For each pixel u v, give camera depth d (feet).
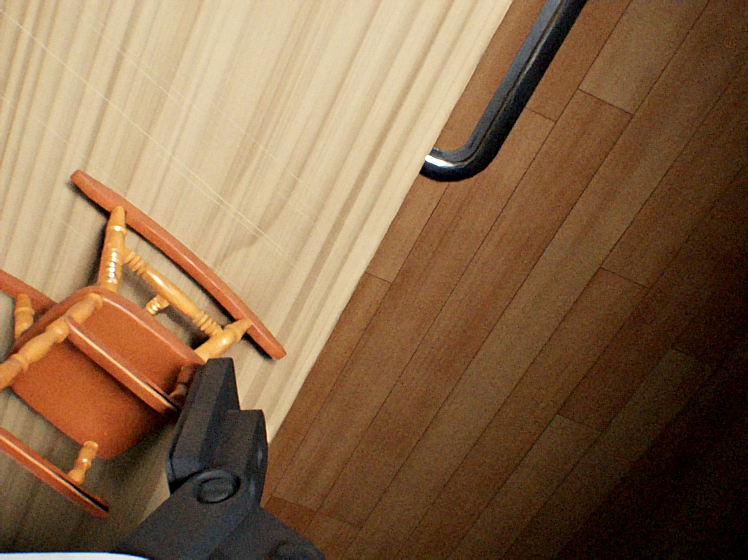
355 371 4.640
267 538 0.544
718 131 3.895
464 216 4.155
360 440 4.883
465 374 4.622
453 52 0.743
